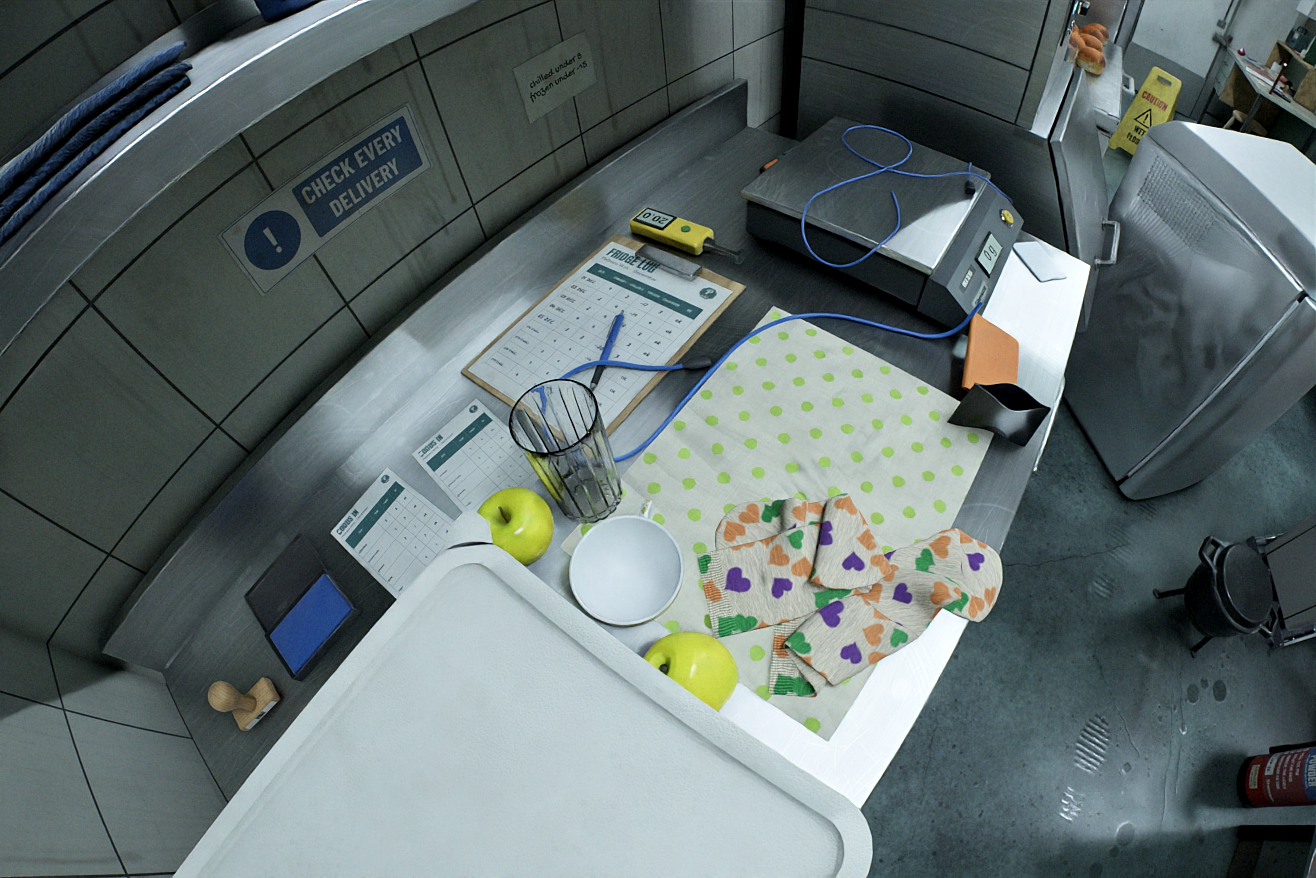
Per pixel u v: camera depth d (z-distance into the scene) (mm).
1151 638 1117
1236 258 761
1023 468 536
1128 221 1058
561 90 622
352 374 575
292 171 420
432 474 603
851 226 632
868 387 609
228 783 423
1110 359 1267
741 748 258
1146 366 1133
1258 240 692
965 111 741
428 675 296
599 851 240
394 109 469
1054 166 707
